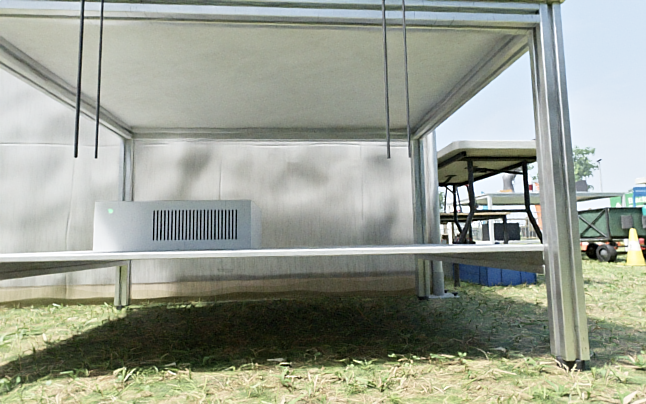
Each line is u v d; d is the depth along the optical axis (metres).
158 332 1.118
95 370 0.784
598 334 0.998
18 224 1.612
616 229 3.679
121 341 1.020
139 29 0.871
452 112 1.331
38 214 1.623
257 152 1.742
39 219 1.622
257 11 0.746
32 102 1.666
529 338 0.971
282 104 1.355
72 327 1.211
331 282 1.718
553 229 0.756
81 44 0.652
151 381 0.714
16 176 1.630
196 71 1.086
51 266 1.076
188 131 1.603
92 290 1.617
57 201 1.636
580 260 0.744
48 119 1.664
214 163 1.718
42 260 0.716
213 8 0.740
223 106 1.364
